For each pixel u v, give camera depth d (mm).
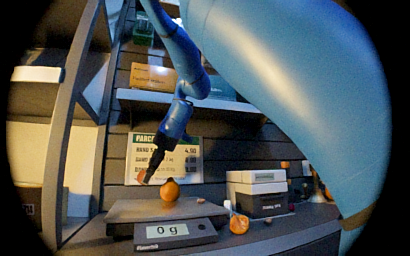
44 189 265
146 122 718
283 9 78
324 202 650
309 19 71
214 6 105
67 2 492
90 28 372
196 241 324
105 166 627
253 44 88
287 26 76
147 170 478
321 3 73
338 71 62
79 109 538
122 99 577
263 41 83
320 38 67
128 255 274
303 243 366
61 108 308
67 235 373
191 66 401
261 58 85
